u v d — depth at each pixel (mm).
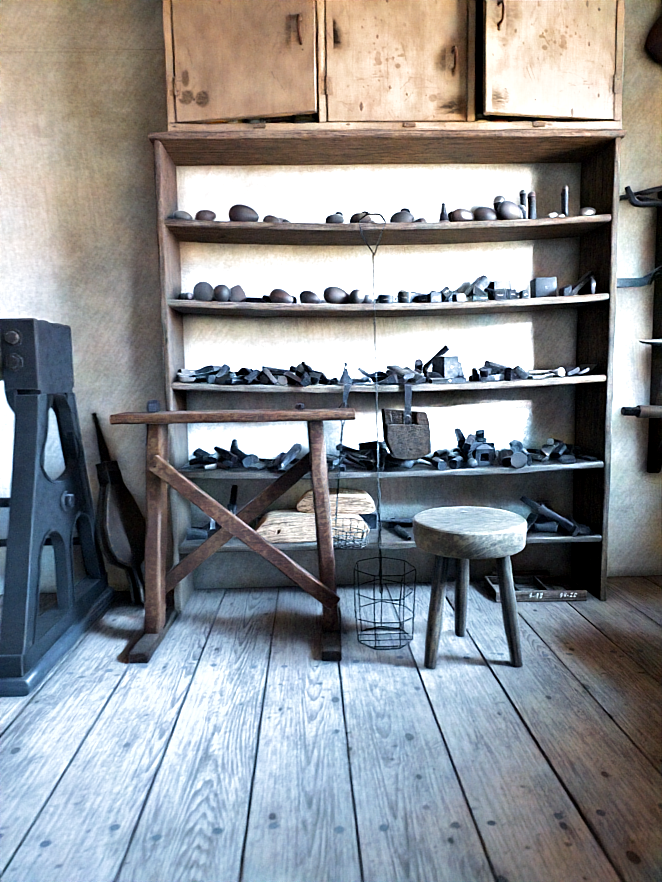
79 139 2201
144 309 2272
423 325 2312
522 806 1164
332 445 2349
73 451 2007
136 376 2297
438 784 1230
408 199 2261
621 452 2390
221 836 1102
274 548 1840
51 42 2163
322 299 2289
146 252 2250
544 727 1419
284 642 1896
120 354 2286
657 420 2320
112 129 2201
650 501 2415
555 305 2133
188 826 1128
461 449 2185
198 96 1946
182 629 2008
